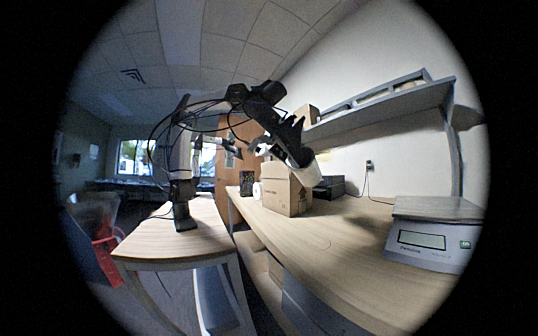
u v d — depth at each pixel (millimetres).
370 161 548
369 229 203
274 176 464
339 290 74
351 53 508
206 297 311
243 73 1406
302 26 599
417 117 244
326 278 103
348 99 628
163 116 2092
